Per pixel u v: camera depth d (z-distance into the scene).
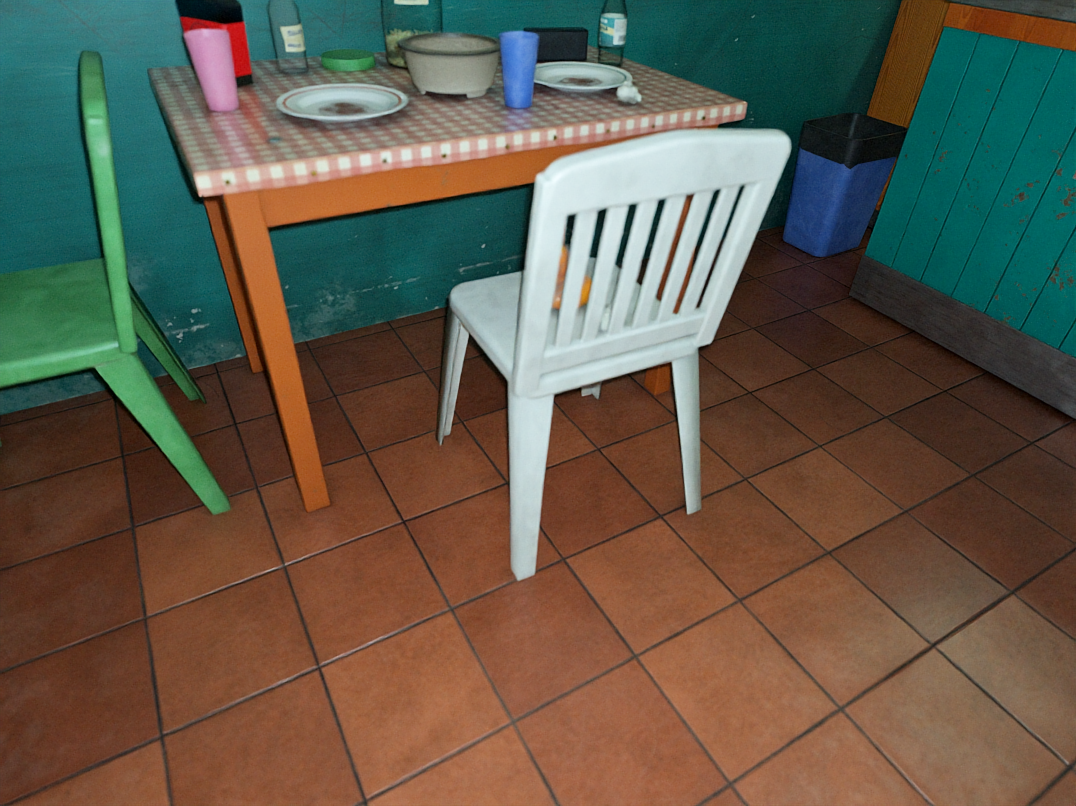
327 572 1.347
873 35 2.464
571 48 1.617
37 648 1.197
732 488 1.573
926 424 1.786
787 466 1.638
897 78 2.525
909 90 2.499
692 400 1.361
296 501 1.494
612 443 1.683
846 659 1.235
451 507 1.495
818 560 1.414
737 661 1.224
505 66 1.251
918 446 1.714
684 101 1.377
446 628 1.257
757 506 1.530
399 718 1.121
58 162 1.466
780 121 2.467
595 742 1.101
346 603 1.292
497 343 1.235
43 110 1.405
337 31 1.595
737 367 1.965
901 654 1.247
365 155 1.072
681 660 1.222
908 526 1.498
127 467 1.558
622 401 1.819
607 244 0.990
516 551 1.327
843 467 1.643
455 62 1.269
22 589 1.291
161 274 1.695
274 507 1.477
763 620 1.294
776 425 1.761
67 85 1.402
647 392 1.854
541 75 1.461
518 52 1.225
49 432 1.643
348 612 1.276
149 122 1.508
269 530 1.426
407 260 2.018
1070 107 1.626
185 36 1.135
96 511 1.451
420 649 1.221
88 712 1.111
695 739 1.111
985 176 1.835
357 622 1.260
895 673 1.216
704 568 1.387
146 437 1.641
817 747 1.107
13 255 1.518
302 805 1.012
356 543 1.407
